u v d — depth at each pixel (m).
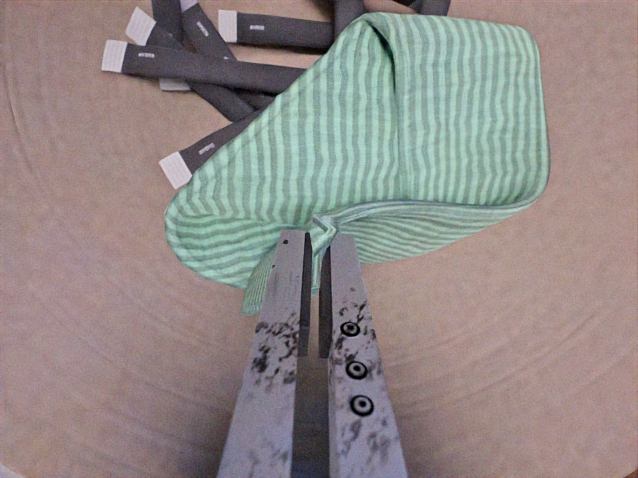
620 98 0.149
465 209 0.125
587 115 0.156
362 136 0.146
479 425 0.138
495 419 0.138
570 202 0.156
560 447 0.128
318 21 0.174
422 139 0.151
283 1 0.188
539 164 0.153
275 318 0.076
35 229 0.142
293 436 0.141
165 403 0.139
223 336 0.157
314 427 0.143
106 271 0.150
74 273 0.145
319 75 0.138
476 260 0.167
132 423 0.133
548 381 0.139
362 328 0.076
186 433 0.136
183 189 0.142
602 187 0.151
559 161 0.160
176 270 0.163
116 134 0.165
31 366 0.128
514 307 0.154
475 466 0.132
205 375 0.148
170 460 0.131
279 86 0.153
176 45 0.160
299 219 0.159
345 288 0.085
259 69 0.153
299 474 0.135
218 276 0.166
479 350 0.151
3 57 0.139
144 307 0.152
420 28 0.139
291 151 0.142
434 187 0.160
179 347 0.150
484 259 0.165
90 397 0.132
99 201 0.156
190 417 0.139
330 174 0.147
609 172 0.150
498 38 0.150
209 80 0.155
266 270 0.130
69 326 0.138
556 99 0.162
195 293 0.162
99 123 0.160
